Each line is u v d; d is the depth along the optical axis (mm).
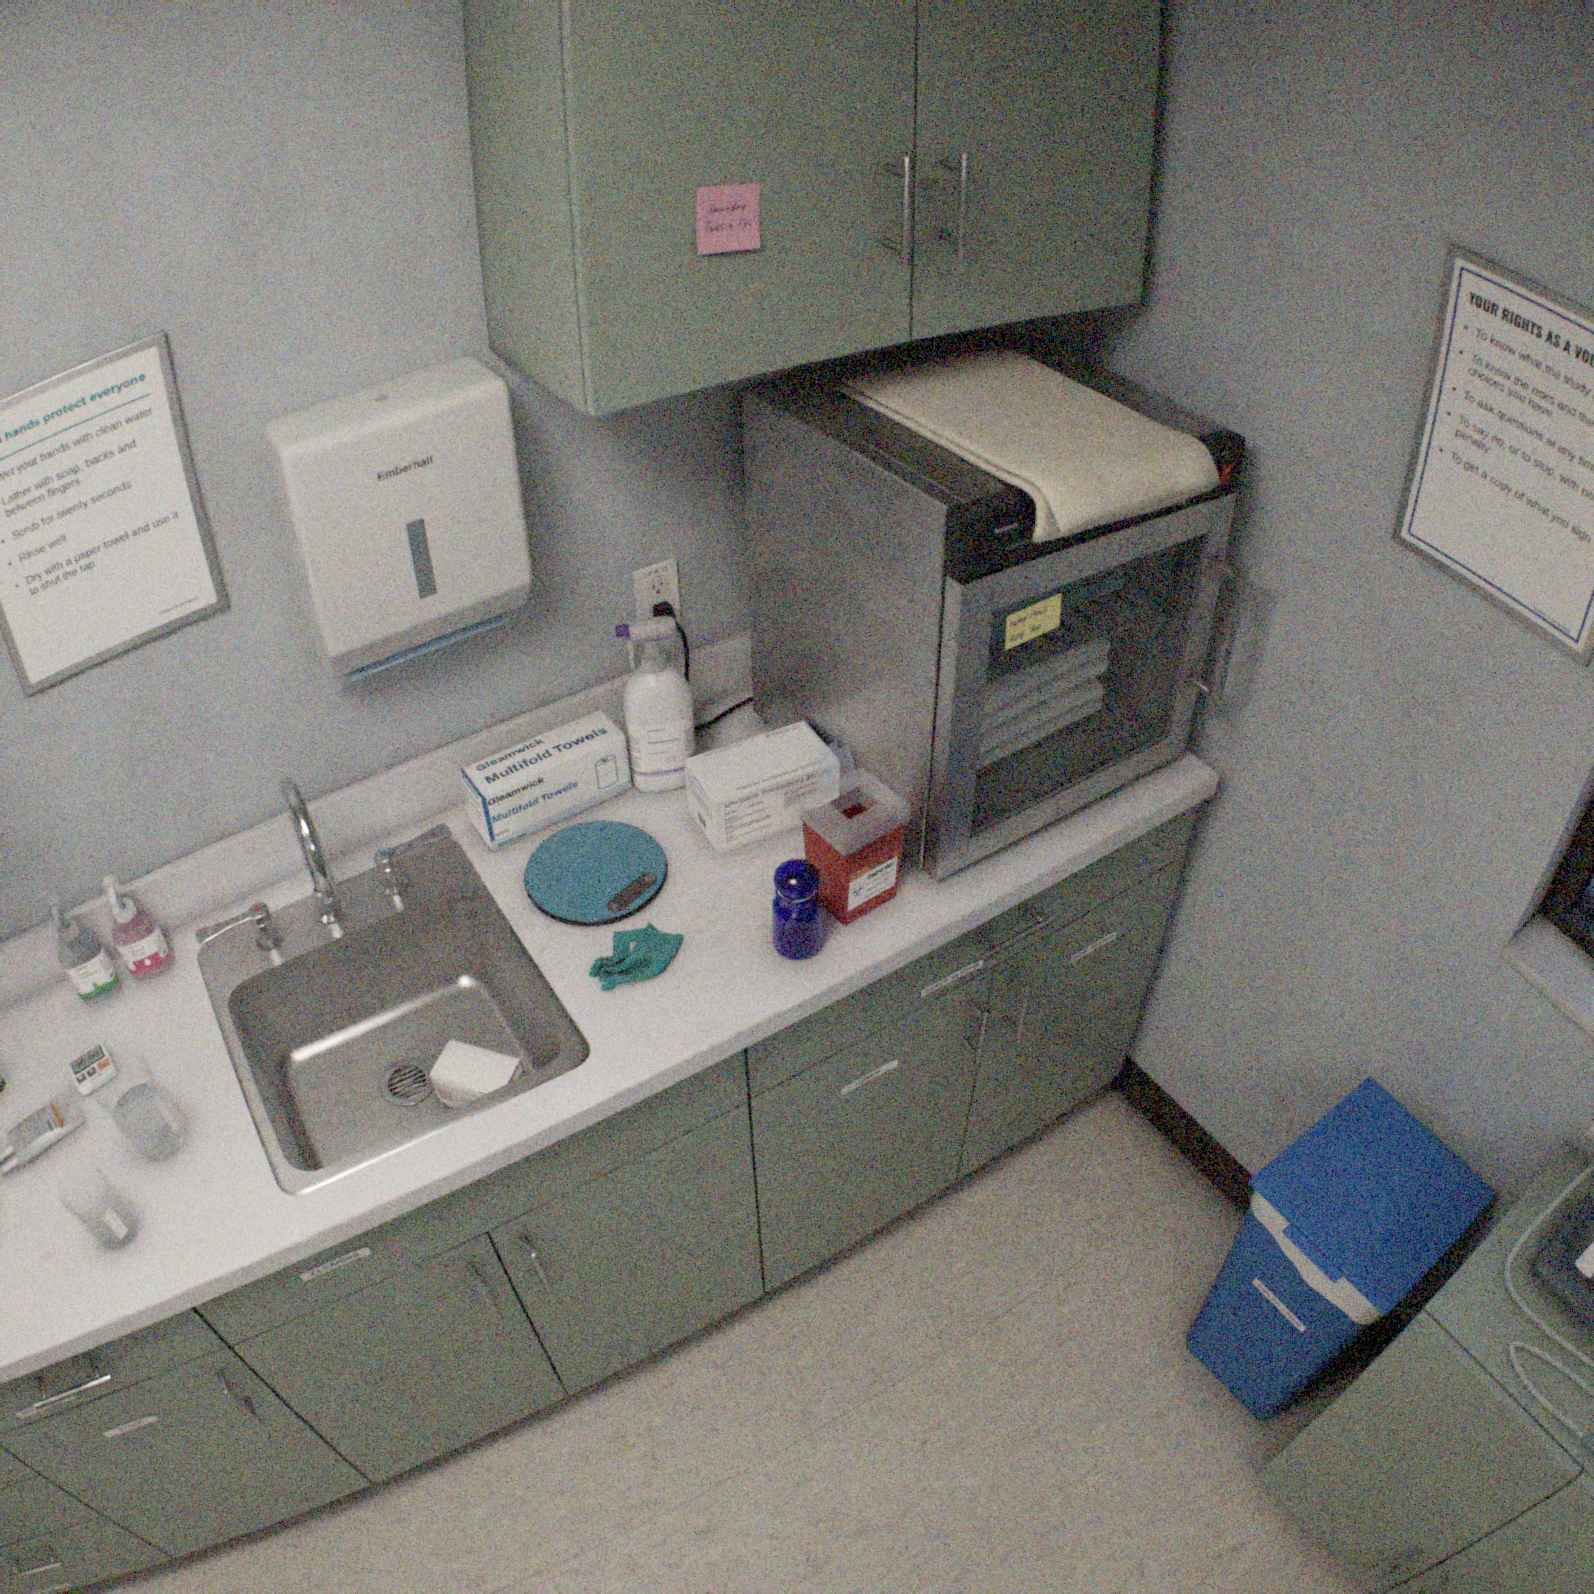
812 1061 1657
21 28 777
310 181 1141
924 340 1804
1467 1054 1607
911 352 1663
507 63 1059
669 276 1164
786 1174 1810
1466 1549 1267
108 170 975
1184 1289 2114
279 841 1623
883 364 1624
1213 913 2038
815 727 1760
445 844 1716
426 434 1309
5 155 874
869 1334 2076
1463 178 1067
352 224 1208
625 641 1828
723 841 1690
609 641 1810
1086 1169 2334
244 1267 1197
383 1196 1282
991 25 1155
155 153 999
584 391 1215
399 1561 1685
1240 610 1586
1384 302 1265
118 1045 1422
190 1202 1252
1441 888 1562
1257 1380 1834
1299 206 1300
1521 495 1202
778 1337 2073
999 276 1401
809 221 1212
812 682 1714
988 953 1679
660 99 1027
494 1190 1419
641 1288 1775
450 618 1489
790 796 1699
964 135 1241
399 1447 1677
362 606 1391
